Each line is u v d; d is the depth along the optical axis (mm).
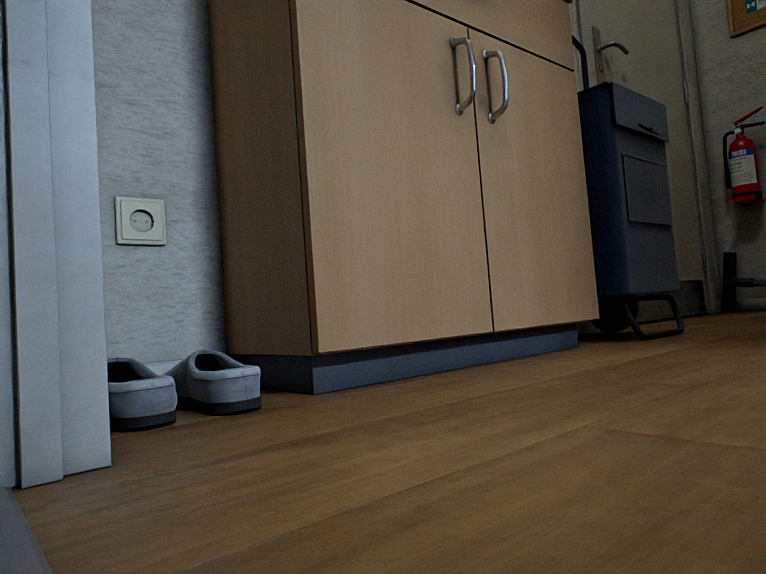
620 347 1186
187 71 993
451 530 275
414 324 871
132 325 892
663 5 2483
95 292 463
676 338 1311
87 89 474
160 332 919
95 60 894
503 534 265
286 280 814
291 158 796
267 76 848
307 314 769
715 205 2616
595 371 828
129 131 918
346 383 835
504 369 939
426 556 248
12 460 415
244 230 922
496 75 1076
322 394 796
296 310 793
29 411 415
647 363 878
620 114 1341
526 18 1165
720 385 630
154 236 919
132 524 317
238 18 924
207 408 687
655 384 670
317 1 807
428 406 633
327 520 301
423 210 909
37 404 419
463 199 977
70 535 306
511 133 1090
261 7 859
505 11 1117
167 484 393
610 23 2121
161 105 957
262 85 862
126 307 889
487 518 287
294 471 402
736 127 2463
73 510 350
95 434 453
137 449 517
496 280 1016
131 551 278
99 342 461
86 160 468
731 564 221
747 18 2490
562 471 356
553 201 1165
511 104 1100
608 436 437
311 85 786
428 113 939
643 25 2320
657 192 1451
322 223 775
